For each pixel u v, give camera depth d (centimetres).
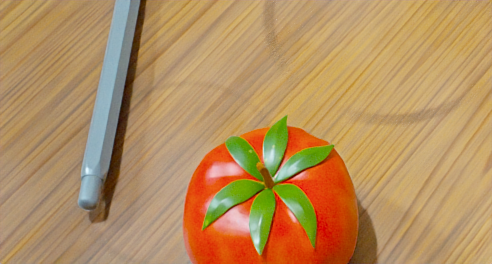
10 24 40.3
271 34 39.8
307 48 39.5
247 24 40.1
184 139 37.3
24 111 38.0
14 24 40.3
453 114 37.7
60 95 38.4
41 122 37.8
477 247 34.8
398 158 36.7
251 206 30.7
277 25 40.1
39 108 38.1
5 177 36.5
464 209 35.6
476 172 36.4
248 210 30.7
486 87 38.4
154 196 36.0
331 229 31.1
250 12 40.5
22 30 40.1
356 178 36.3
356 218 32.6
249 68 39.0
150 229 35.3
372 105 38.0
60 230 35.4
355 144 37.1
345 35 39.8
